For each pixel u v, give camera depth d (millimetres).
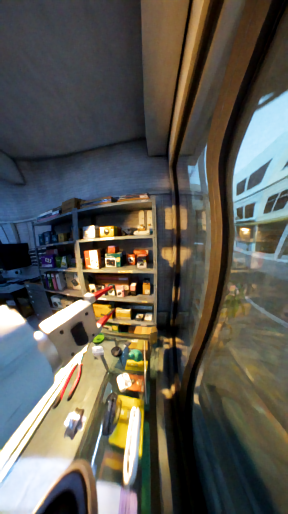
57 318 142
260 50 232
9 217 1846
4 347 68
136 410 299
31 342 77
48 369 97
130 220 1570
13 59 920
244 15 278
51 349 108
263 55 230
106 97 945
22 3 799
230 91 261
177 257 1423
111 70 866
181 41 655
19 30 847
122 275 1568
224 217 308
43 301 1696
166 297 1771
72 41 825
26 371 88
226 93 273
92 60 851
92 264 1360
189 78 550
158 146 1085
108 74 876
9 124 1211
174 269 1509
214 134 288
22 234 1906
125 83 896
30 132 1222
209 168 318
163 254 1613
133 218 1558
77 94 952
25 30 841
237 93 241
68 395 347
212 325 400
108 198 1123
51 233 1395
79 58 854
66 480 226
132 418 292
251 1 269
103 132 1145
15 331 74
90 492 219
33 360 92
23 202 1718
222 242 329
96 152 1348
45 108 1047
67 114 1048
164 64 683
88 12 775
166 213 1484
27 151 1411
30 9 802
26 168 1552
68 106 1008
